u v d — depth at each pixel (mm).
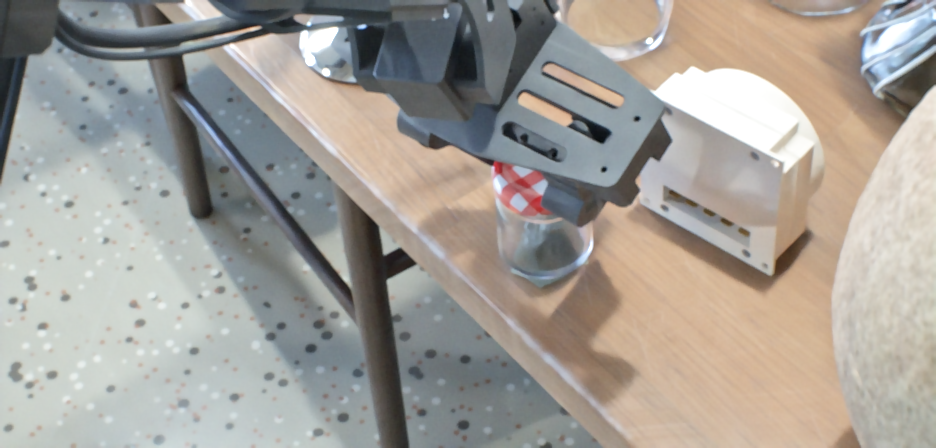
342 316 1791
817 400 763
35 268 1865
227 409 1720
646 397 770
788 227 800
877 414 597
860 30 923
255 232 1879
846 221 832
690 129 787
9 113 487
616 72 698
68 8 2156
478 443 1672
